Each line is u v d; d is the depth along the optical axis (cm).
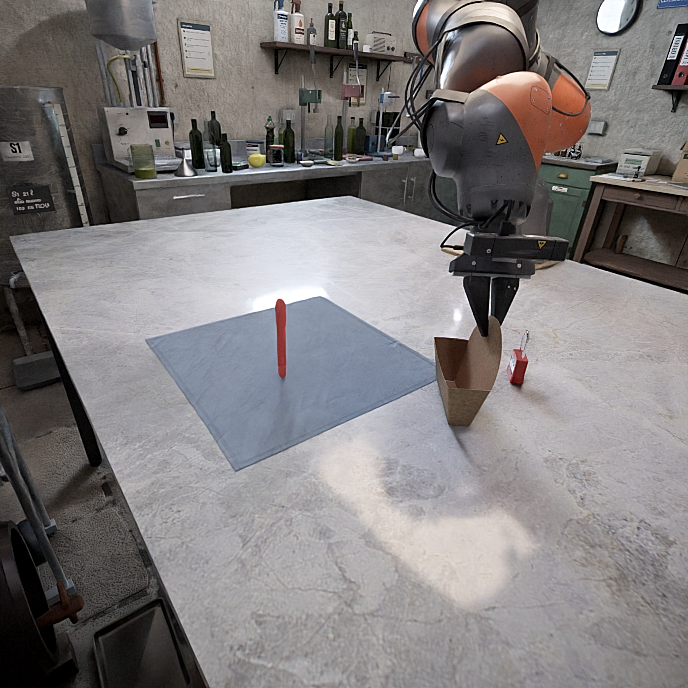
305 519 47.6
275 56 296.6
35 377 220.6
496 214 55.0
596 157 372.3
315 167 274.9
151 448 56.0
